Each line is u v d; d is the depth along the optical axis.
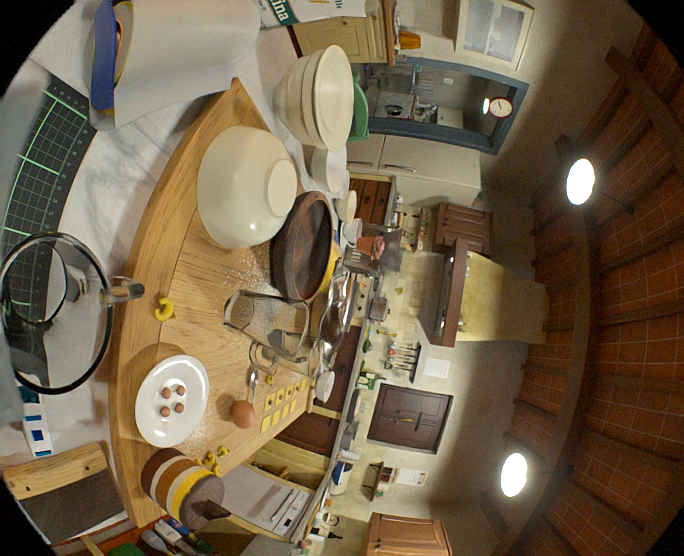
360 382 2.299
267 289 0.417
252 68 0.239
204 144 0.203
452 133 2.453
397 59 1.310
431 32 1.185
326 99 0.317
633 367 0.802
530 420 1.934
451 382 2.549
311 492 1.561
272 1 0.148
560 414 1.306
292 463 1.962
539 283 2.252
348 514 1.884
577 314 1.439
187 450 0.237
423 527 1.436
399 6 0.995
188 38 0.078
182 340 0.234
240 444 0.379
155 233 0.177
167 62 0.083
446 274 2.584
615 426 0.781
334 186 0.588
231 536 0.921
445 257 2.760
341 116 0.393
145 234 0.166
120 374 0.148
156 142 0.161
